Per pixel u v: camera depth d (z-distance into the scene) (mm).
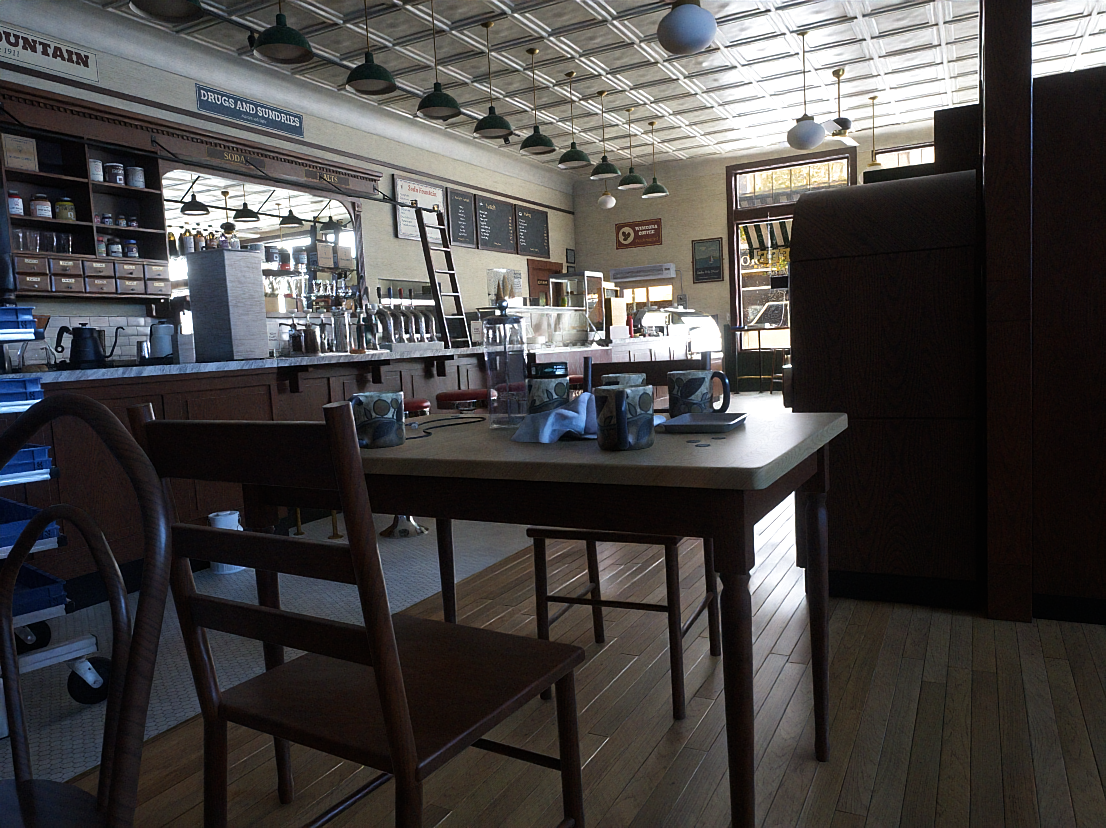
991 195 2359
